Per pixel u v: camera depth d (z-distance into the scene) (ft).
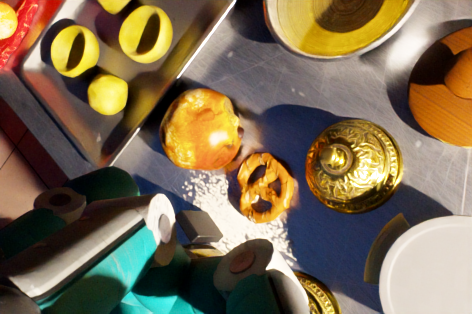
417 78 1.513
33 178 6.490
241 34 1.907
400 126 1.566
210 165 1.773
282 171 1.694
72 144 2.265
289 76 1.780
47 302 0.237
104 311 0.281
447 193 1.475
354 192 1.473
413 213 1.511
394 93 1.590
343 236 1.601
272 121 1.786
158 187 1.994
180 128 1.726
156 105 1.979
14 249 0.459
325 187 1.501
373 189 1.483
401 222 1.346
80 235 0.294
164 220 0.376
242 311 0.331
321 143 1.513
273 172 1.706
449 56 1.480
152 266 0.367
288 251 1.684
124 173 0.575
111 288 0.285
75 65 2.243
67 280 0.254
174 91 2.026
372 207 1.552
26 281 0.238
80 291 0.258
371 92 1.626
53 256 0.263
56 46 2.244
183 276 0.412
